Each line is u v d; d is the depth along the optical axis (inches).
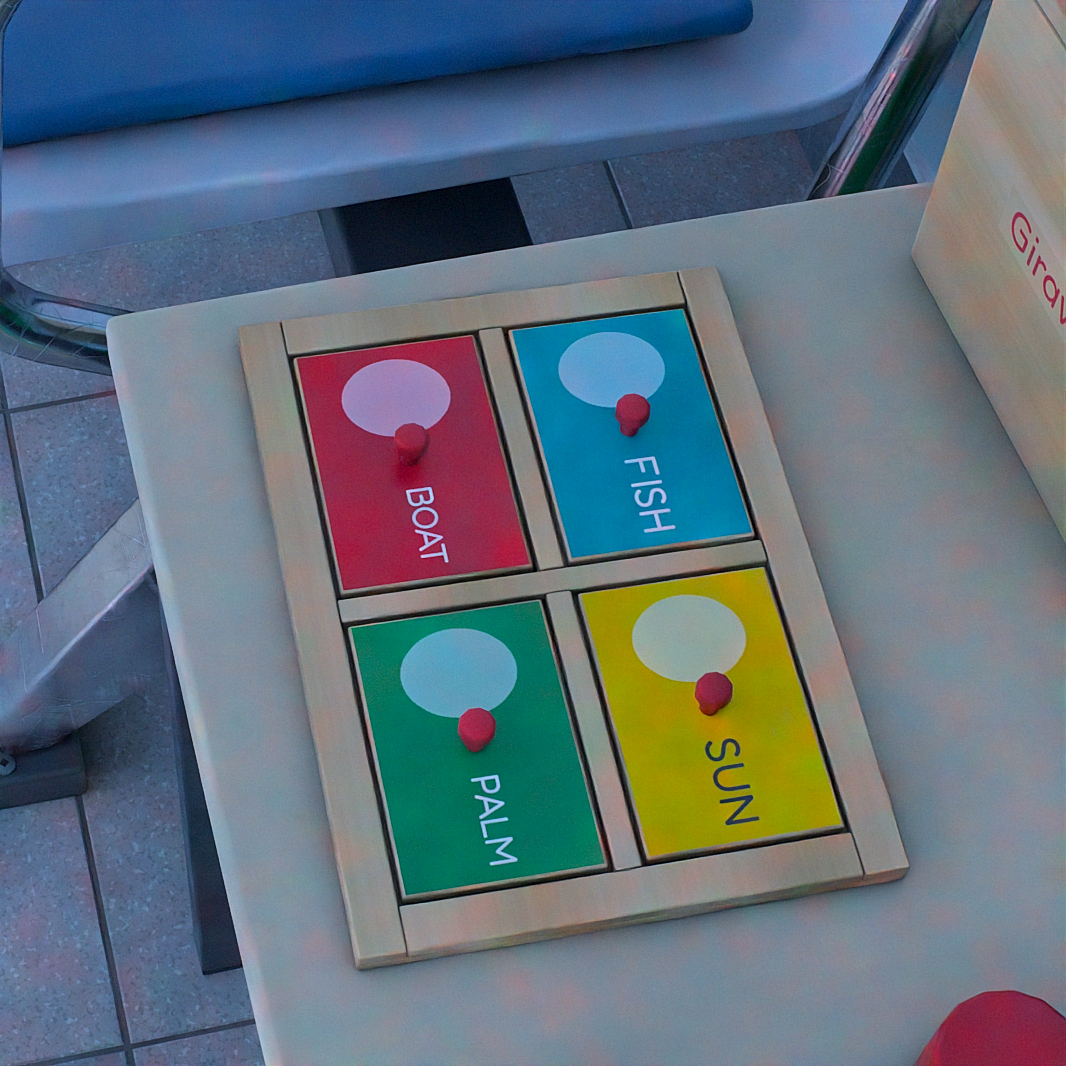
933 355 30.24
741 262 30.96
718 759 26.64
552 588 27.79
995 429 29.65
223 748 26.94
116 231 35.57
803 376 29.99
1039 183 27.08
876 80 33.41
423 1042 25.14
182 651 27.63
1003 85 27.32
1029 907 26.15
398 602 27.63
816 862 26.00
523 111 36.49
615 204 57.13
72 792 48.04
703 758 26.64
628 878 25.84
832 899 26.15
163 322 30.15
